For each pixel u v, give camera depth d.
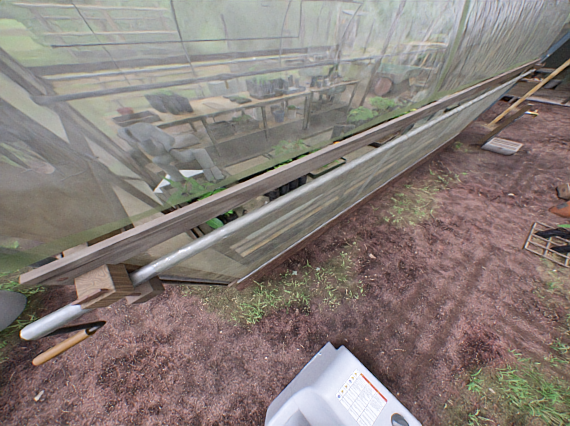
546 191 2.184
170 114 2.050
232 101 2.364
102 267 0.326
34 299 1.314
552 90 5.553
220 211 0.430
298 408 0.835
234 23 10.537
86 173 0.732
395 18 2.533
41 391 0.987
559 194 2.112
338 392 0.769
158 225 0.338
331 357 0.936
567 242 1.671
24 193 0.373
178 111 2.019
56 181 0.506
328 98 4.000
